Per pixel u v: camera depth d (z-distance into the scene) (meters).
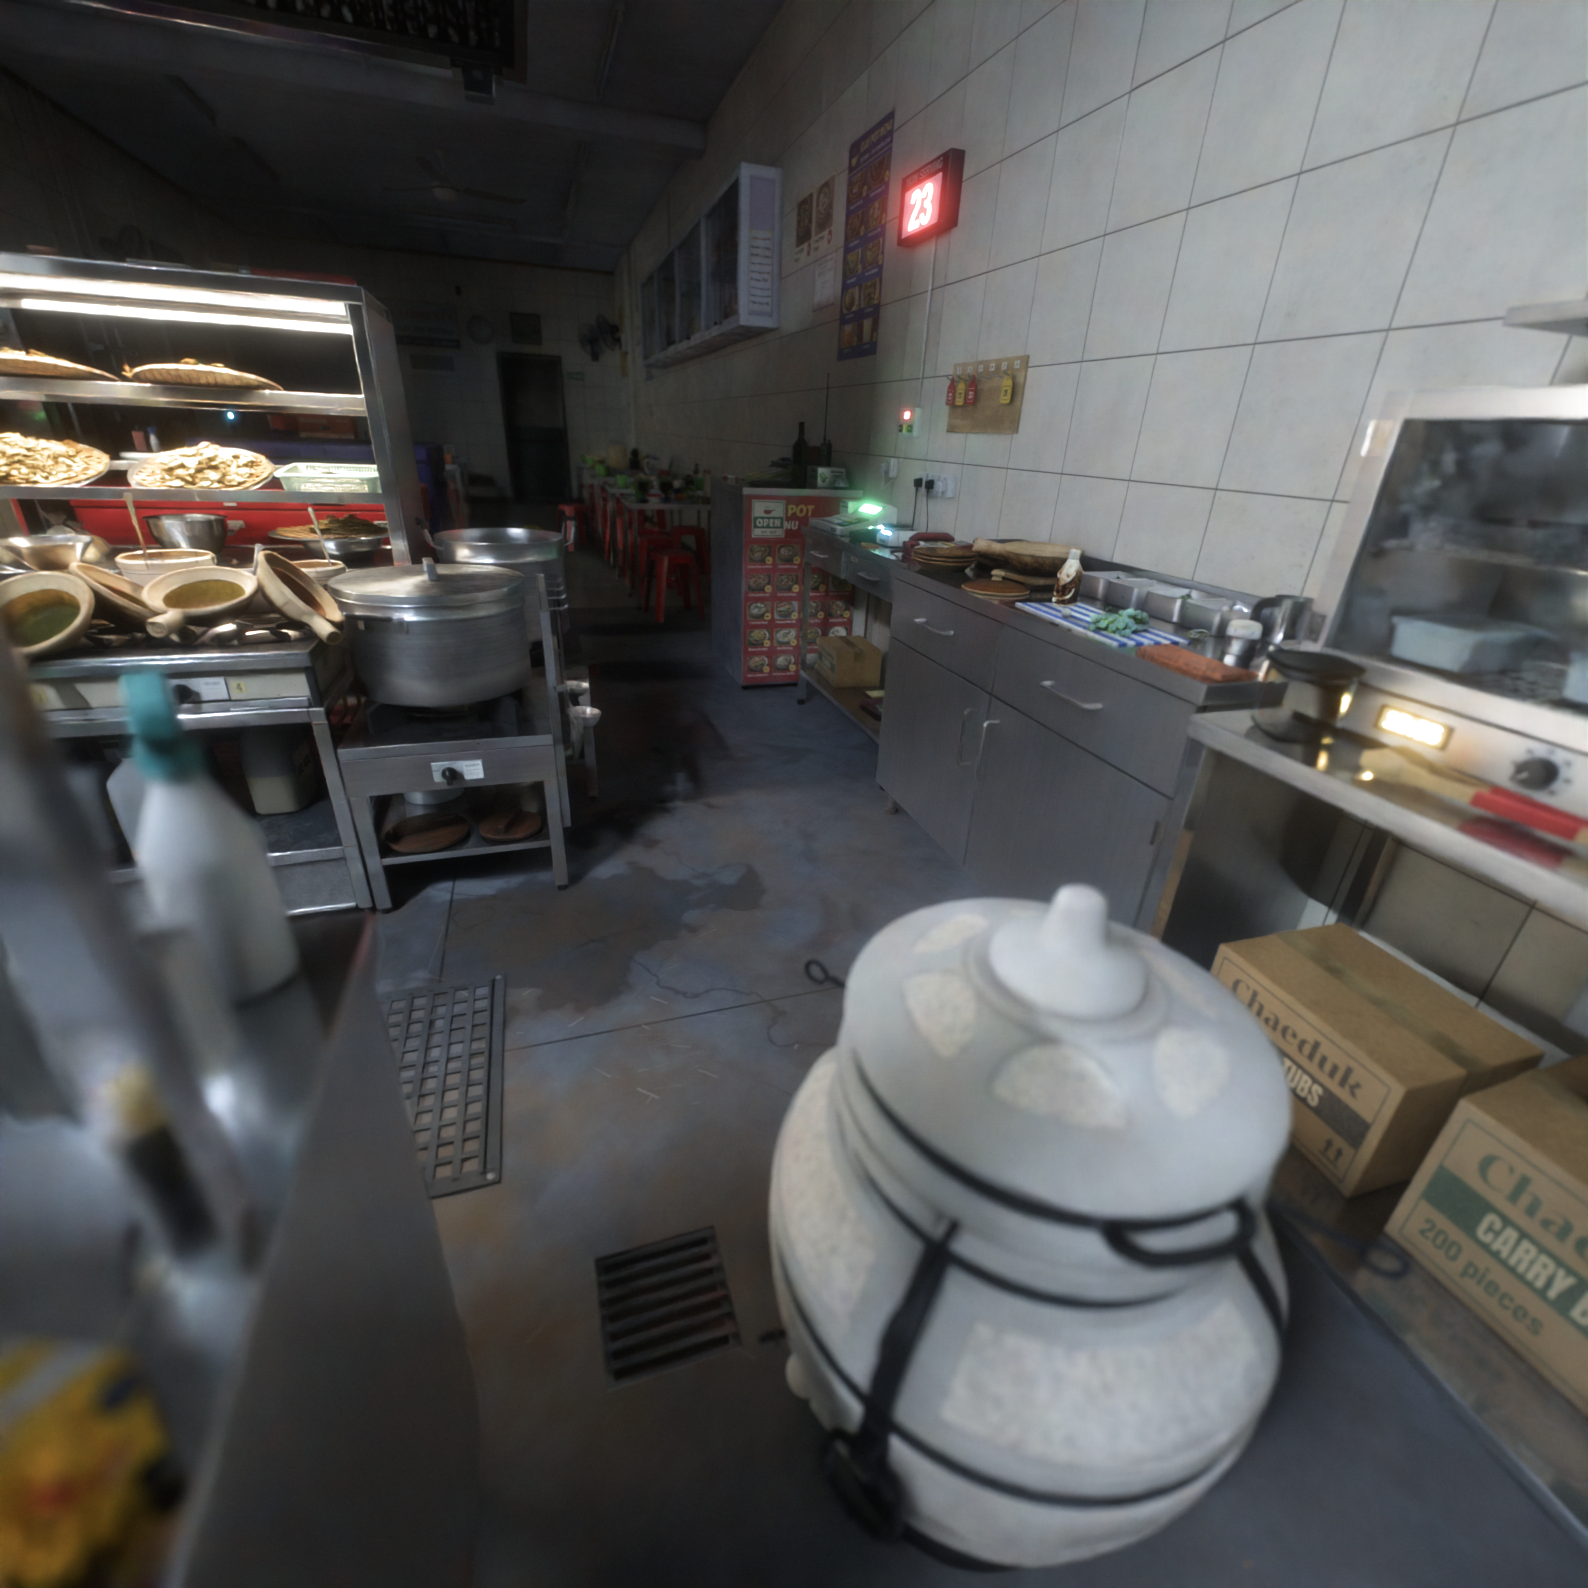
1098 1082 0.639
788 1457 1.005
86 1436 0.270
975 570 2.326
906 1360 0.659
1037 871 1.826
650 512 10.338
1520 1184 0.965
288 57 4.866
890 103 3.083
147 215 7.257
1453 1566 0.936
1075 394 2.234
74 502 3.065
